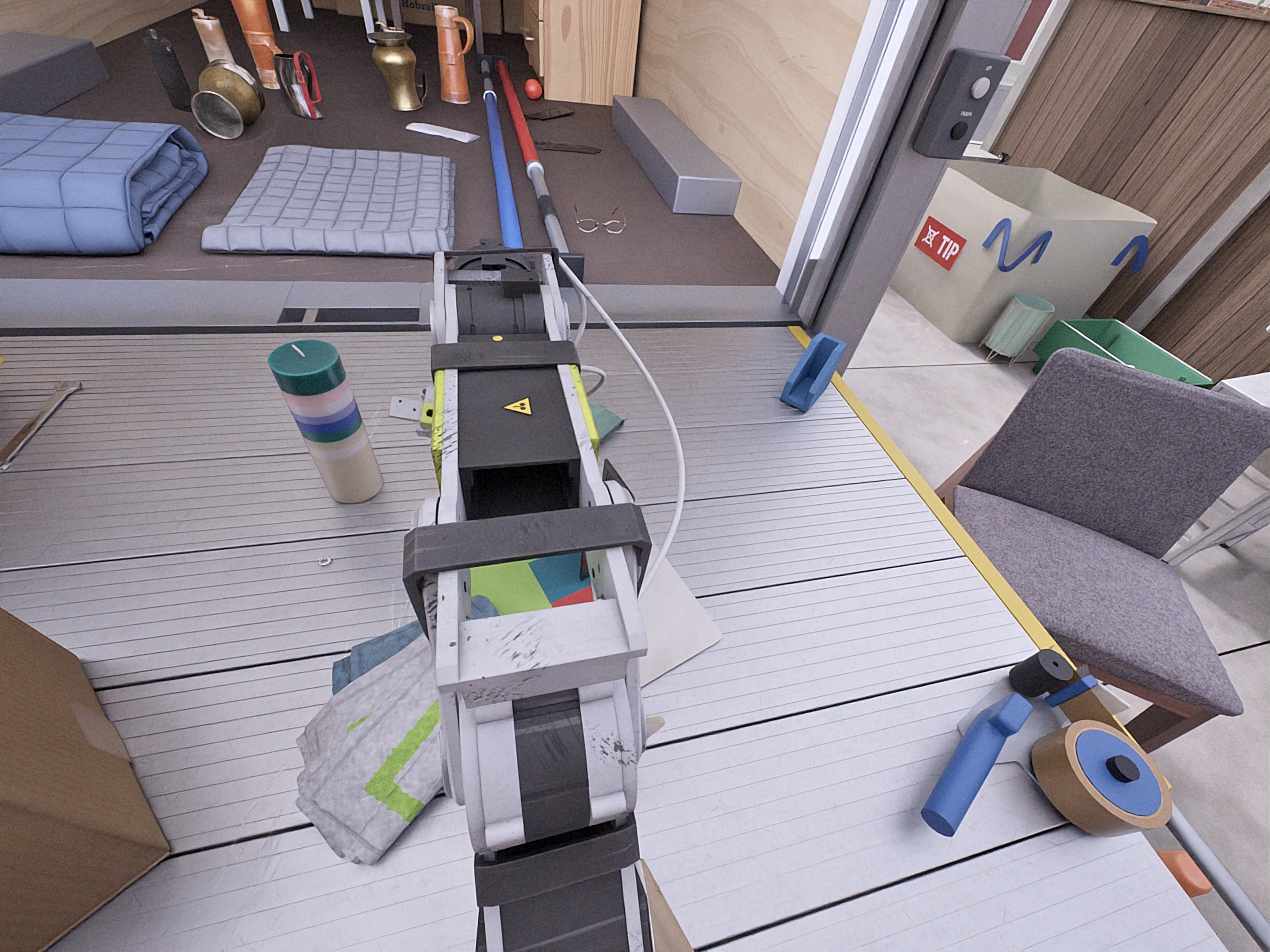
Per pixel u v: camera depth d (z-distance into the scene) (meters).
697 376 0.950
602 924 0.218
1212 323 2.680
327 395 0.542
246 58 2.048
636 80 2.328
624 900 0.220
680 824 0.465
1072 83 3.206
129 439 0.681
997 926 0.445
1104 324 2.858
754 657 0.584
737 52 1.436
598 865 0.210
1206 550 2.112
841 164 0.987
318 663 0.520
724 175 1.478
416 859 0.425
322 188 1.254
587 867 0.209
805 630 0.616
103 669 0.491
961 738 0.553
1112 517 1.303
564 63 2.152
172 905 0.387
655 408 0.871
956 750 0.507
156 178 1.050
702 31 1.637
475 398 0.248
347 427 0.582
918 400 2.597
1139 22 2.861
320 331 0.916
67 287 0.886
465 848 0.434
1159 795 0.480
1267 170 2.425
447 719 0.189
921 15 0.785
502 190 1.302
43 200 0.899
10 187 0.885
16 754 0.315
